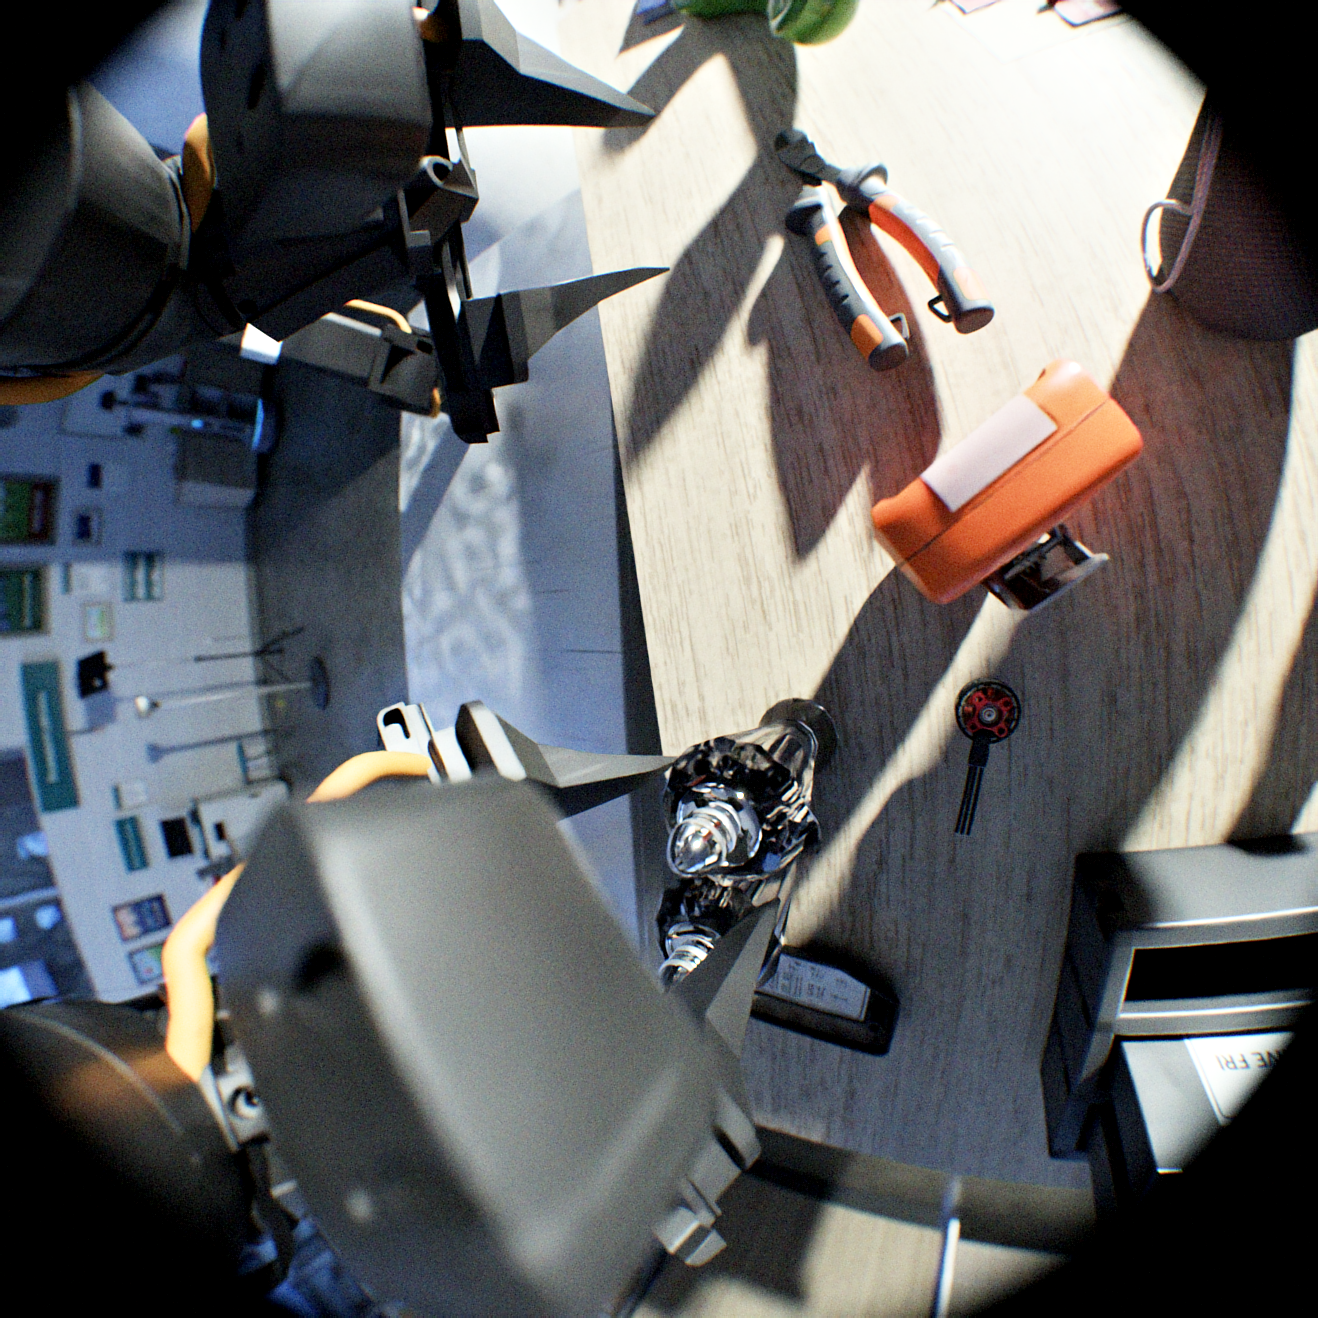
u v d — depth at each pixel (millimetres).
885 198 168
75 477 2736
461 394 149
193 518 3718
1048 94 125
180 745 3396
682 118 246
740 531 252
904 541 97
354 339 318
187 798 3353
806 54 191
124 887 2670
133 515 3210
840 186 183
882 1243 784
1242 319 87
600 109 118
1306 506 96
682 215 255
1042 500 78
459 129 104
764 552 245
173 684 3428
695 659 272
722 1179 63
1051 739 168
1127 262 127
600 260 294
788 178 213
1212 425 118
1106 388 144
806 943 237
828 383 218
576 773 139
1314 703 96
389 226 99
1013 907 175
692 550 269
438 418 526
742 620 254
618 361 290
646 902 414
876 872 215
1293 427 95
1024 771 175
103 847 2612
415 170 56
